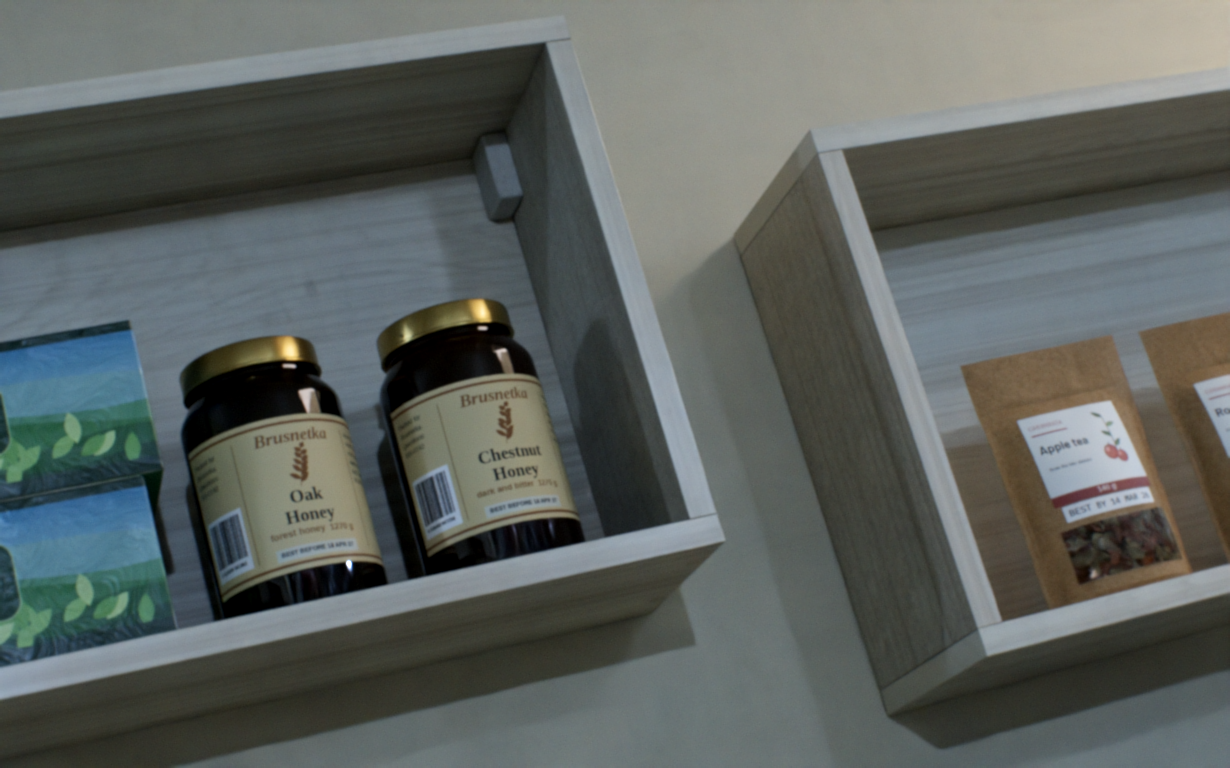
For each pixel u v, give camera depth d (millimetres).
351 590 1245
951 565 1333
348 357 1445
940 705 1474
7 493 1199
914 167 1485
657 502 1340
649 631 1439
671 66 1602
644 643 1435
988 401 1436
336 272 1465
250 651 1208
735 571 1470
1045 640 1324
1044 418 1430
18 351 1229
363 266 1471
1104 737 1497
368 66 1346
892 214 1565
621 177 1557
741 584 1468
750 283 1548
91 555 1198
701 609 1454
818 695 1453
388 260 1478
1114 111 1493
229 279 1443
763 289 1528
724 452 1500
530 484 1290
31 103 1278
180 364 1412
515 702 1398
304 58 1336
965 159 1499
